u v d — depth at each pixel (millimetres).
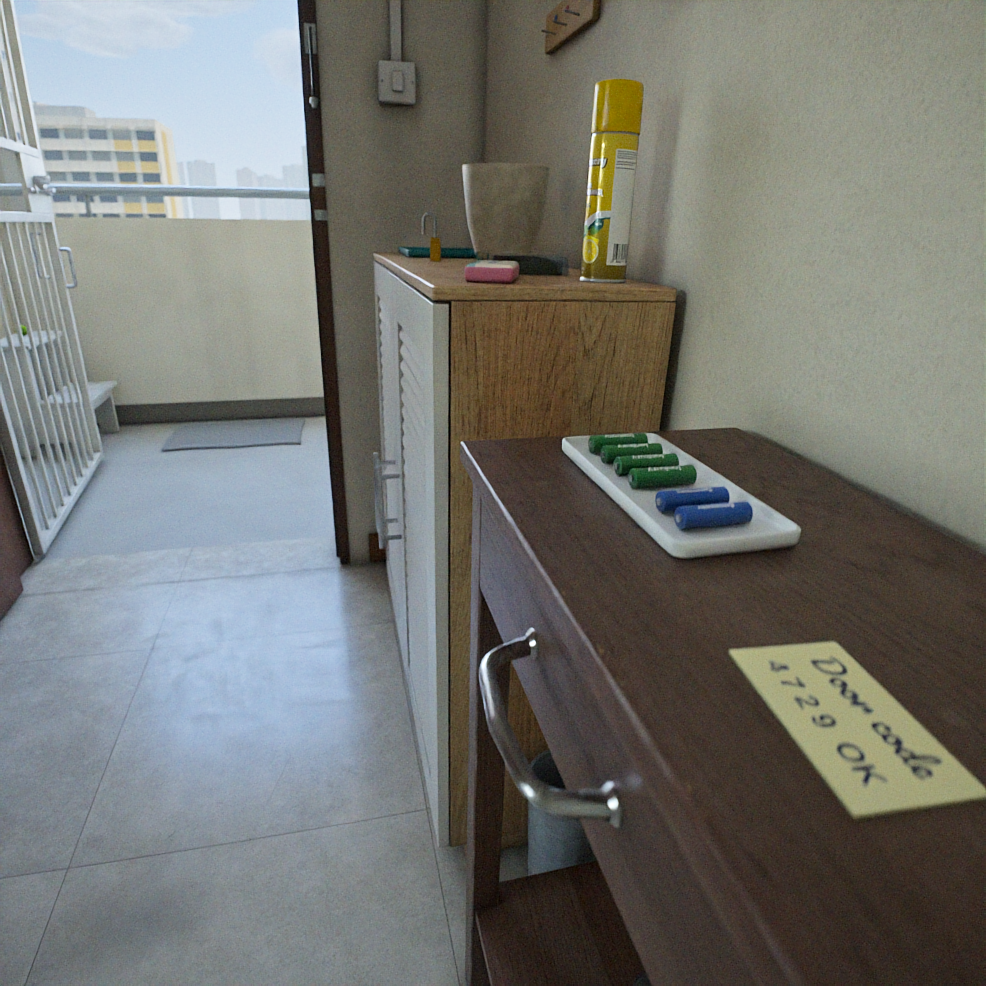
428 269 883
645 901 265
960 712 248
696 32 655
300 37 1417
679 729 238
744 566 358
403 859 1027
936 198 408
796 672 269
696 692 258
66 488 2206
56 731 1253
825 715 245
